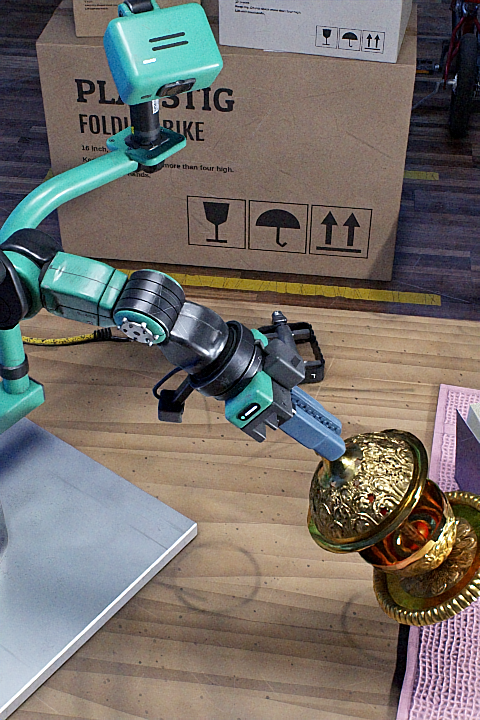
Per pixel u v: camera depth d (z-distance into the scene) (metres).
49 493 1.110
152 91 0.935
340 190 2.687
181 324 0.735
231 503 1.125
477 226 3.050
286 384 0.768
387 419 1.222
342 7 2.392
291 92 2.530
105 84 2.580
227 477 1.153
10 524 1.078
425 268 2.896
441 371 1.284
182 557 1.071
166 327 0.722
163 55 0.925
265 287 2.829
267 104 2.558
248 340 0.751
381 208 2.706
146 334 0.725
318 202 2.719
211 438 1.198
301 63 2.479
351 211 2.723
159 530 1.073
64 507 1.096
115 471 1.160
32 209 0.989
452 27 3.947
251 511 1.117
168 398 0.802
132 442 1.193
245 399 0.745
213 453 1.180
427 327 1.347
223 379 0.743
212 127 2.618
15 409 1.085
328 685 0.962
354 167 2.639
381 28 2.402
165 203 2.781
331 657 0.984
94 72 2.563
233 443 1.192
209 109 2.587
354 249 2.797
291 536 1.092
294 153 2.635
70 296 0.731
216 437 1.199
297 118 2.572
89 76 2.572
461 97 3.251
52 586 1.021
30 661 0.958
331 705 0.947
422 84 3.714
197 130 2.629
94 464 1.141
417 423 1.217
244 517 1.111
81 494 1.109
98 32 2.545
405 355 1.306
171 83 0.932
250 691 0.957
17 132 3.454
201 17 0.944
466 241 2.993
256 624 1.011
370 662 0.980
